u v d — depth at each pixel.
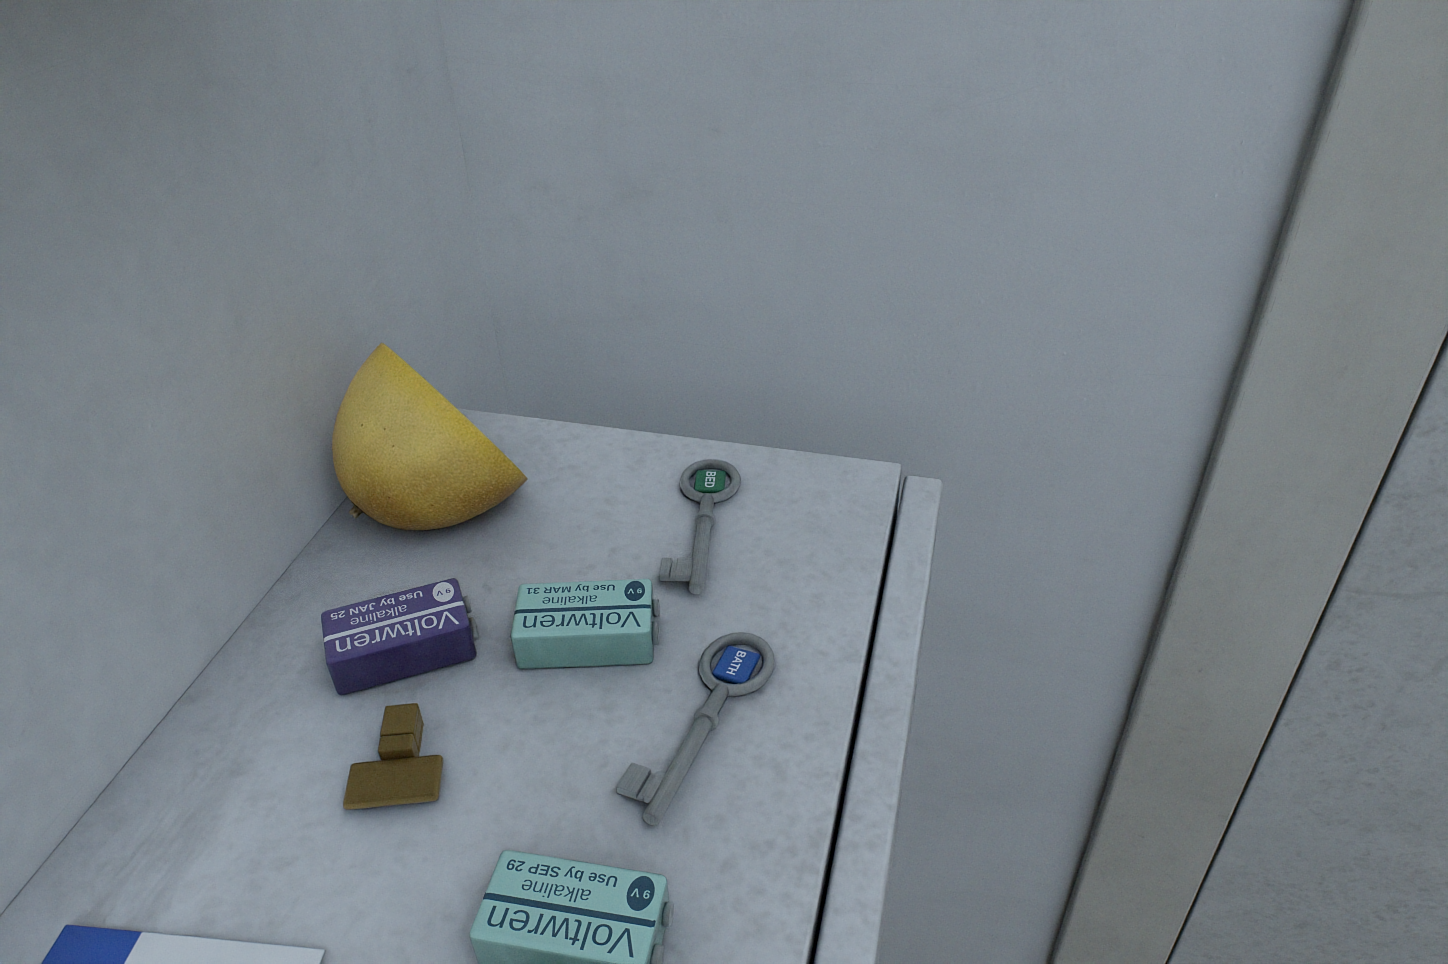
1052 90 0.423
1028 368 0.499
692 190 0.486
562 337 0.553
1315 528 0.498
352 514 0.409
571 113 0.477
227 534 0.372
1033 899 0.747
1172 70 0.408
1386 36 0.373
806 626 0.377
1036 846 0.711
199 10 0.328
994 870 0.737
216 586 0.370
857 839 0.313
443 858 0.308
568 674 0.362
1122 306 0.470
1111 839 0.666
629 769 0.322
